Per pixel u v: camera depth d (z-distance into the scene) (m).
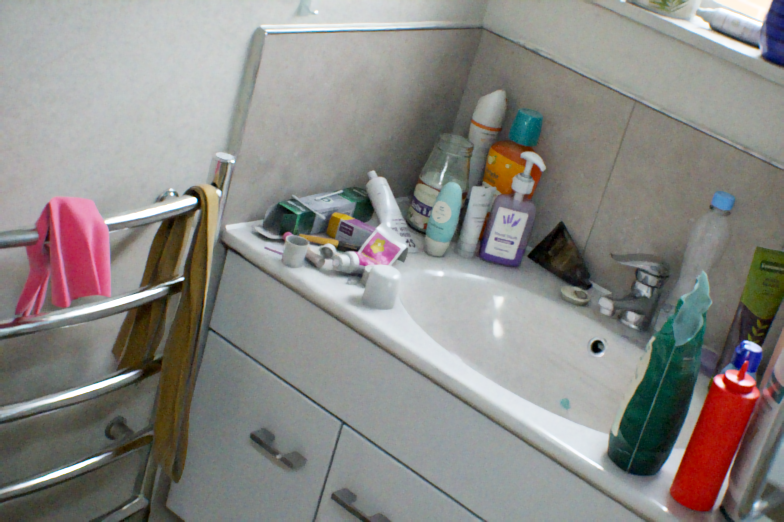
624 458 1.828
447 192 2.264
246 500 2.243
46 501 2.174
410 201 2.490
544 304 2.260
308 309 2.110
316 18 2.139
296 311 2.125
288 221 2.194
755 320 2.058
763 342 2.079
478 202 2.302
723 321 2.229
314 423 2.132
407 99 2.371
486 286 2.271
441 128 2.478
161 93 1.976
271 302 2.155
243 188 2.171
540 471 1.890
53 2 1.777
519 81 2.404
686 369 1.781
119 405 2.199
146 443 2.098
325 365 2.103
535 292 2.276
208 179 1.995
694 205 2.234
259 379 2.191
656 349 1.794
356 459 2.089
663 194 2.265
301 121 2.200
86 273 1.762
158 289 1.962
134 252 2.075
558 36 2.358
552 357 2.242
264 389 2.188
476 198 2.298
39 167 1.876
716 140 2.197
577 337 2.234
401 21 2.287
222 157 1.985
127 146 1.974
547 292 2.289
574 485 1.860
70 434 2.147
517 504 1.920
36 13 1.766
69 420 2.132
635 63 2.277
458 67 2.436
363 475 2.085
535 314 2.260
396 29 2.266
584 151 2.344
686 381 1.787
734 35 2.223
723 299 2.224
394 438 2.039
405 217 2.417
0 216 1.865
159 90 1.971
